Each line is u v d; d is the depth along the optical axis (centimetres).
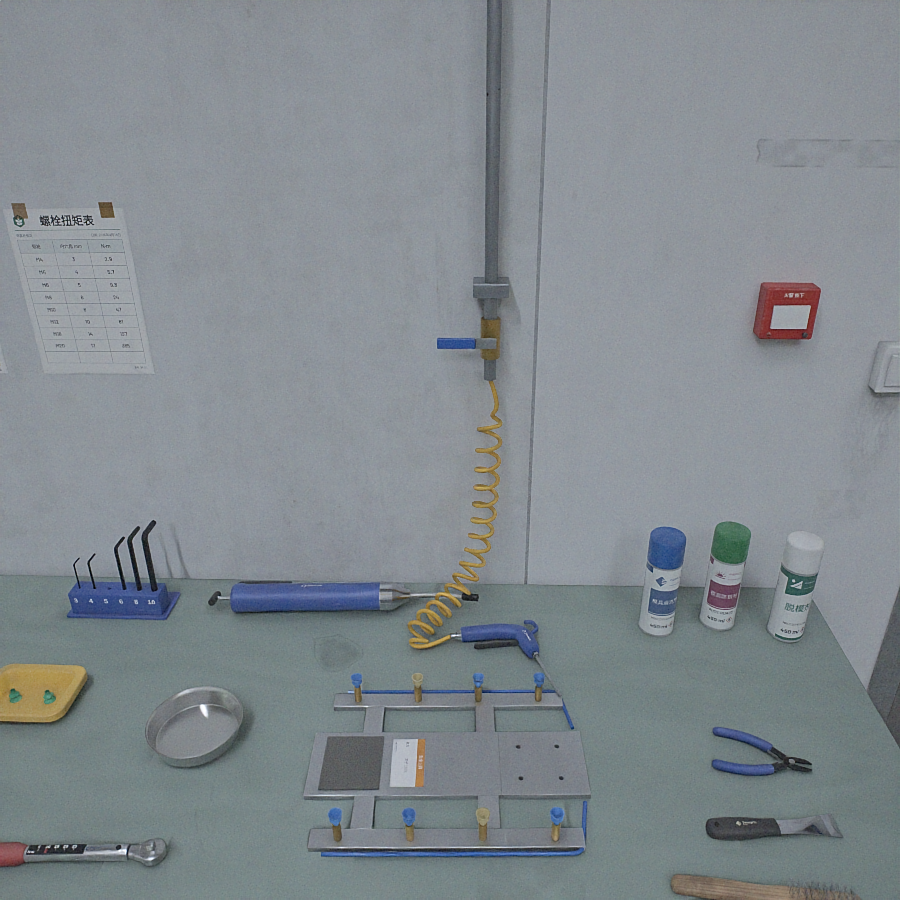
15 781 116.8
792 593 138.8
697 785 115.5
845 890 100.4
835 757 119.7
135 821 110.6
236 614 152.0
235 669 138.3
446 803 113.2
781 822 108.9
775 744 122.2
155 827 109.8
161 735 123.3
